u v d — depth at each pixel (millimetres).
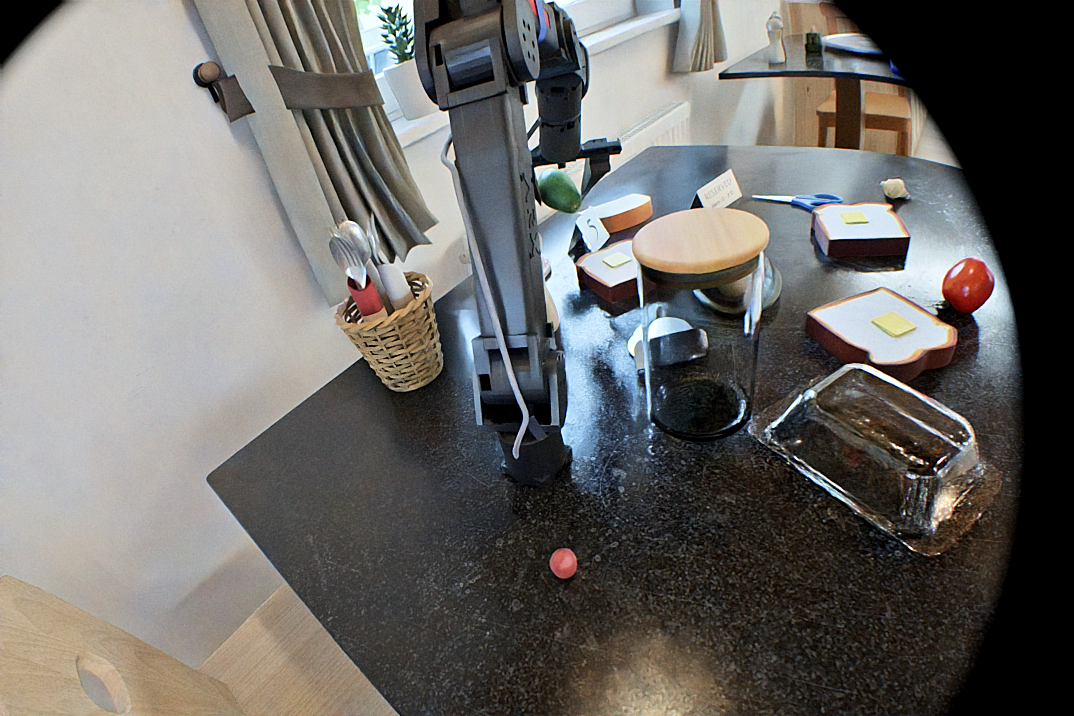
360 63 803
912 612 301
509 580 429
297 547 538
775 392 483
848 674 292
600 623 377
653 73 1476
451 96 368
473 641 399
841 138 1610
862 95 1474
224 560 1063
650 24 1333
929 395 415
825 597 332
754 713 298
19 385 715
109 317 775
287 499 602
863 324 476
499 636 395
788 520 384
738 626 341
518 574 430
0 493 739
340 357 1090
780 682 305
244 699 750
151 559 952
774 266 635
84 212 700
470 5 368
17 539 776
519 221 391
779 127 2256
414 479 557
